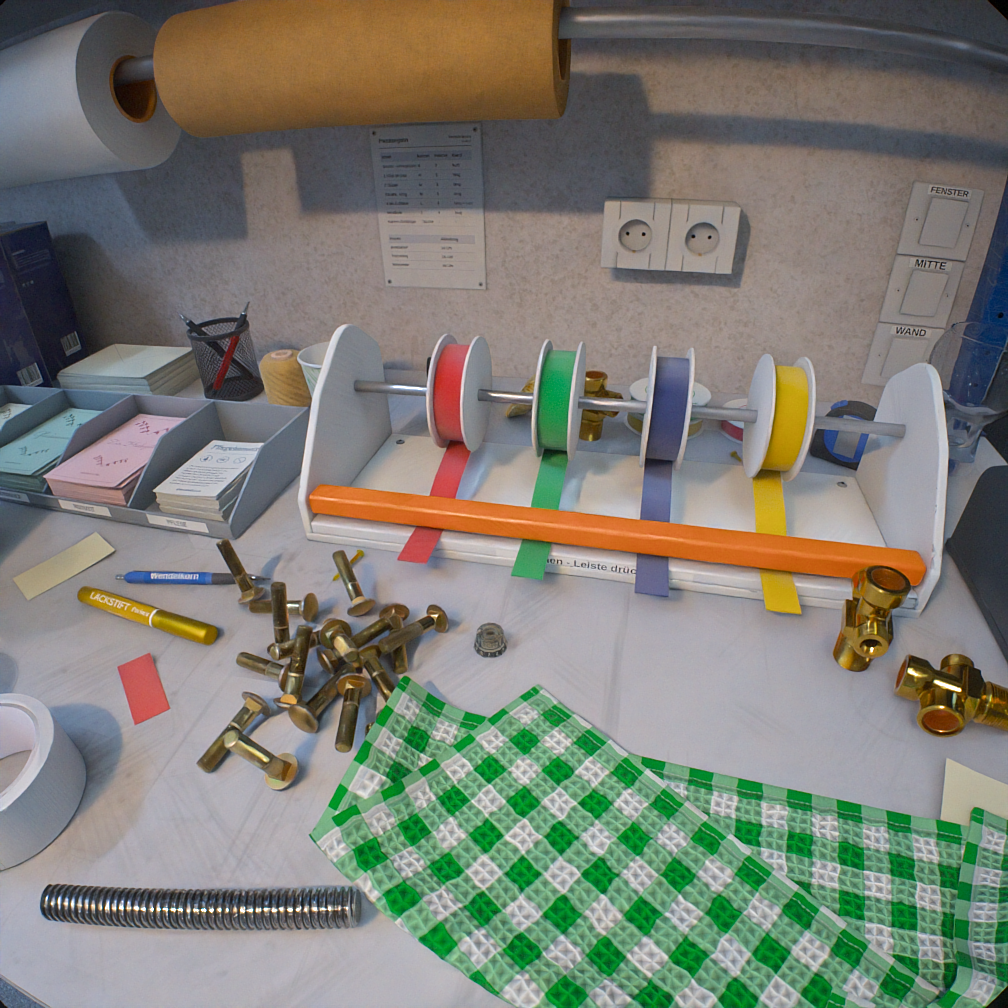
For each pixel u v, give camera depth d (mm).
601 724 383
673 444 506
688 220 678
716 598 476
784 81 612
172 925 270
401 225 801
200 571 518
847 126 621
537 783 344
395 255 827
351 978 264
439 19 448
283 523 575
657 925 277
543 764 354
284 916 272
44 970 252
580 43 639
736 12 437
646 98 656
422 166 752
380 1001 256
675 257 704
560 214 752
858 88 597
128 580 500
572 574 501
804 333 763
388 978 264
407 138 736
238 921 271
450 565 517
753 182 680
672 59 627
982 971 212
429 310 865
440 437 571
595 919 281
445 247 805
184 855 313
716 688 403
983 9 503
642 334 815
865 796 331
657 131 674
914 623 444
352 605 452
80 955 263
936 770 340
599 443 692
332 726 386
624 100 663
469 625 458
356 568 517
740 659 423
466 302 846
